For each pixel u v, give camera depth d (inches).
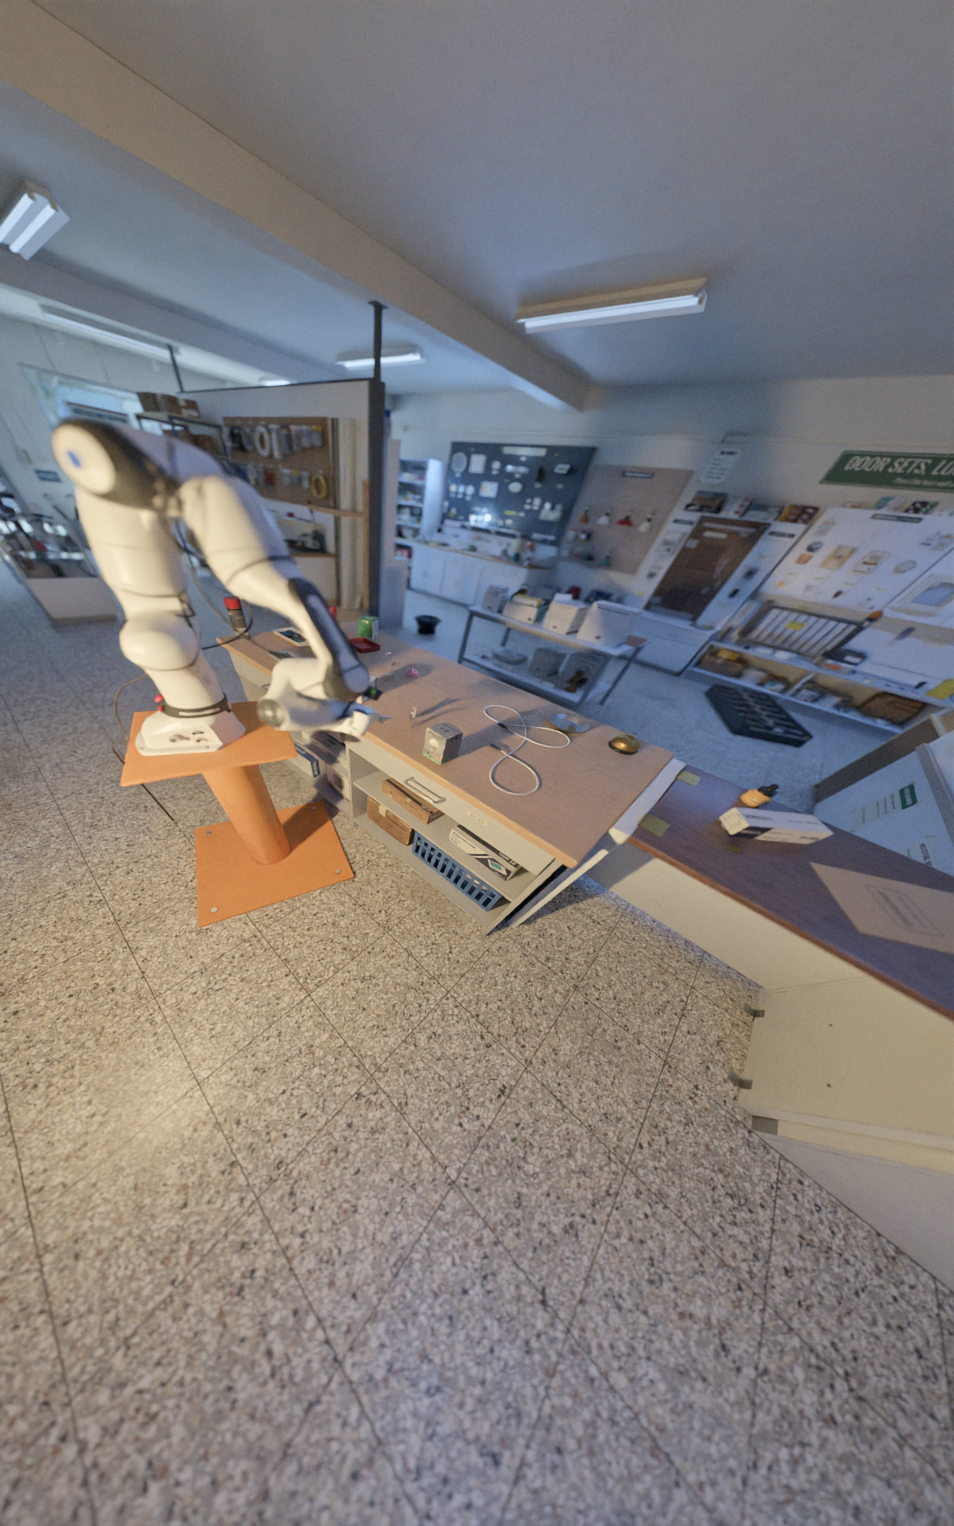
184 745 32.99
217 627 137.70
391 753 37.48
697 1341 27.22
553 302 89.88
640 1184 33.42
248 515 18.79
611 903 58.09
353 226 73.68
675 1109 38.12
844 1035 35.81
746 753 106.47
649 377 124.64
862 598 121.65
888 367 96.40
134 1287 26.21
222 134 58.04
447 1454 22.91
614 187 57.24
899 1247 32.10
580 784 35.44
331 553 142.13
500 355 110.52
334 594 152.05
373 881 56.03
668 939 54.13
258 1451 22.31
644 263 72.39
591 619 90.67
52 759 69.13
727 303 80.60
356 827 64.57
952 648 117.74
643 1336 27.12
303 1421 23.18
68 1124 32.14
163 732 31.28
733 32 38.01
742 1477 23.44
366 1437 23.02
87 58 48.33
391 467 117.65
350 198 67.23
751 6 36.00
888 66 38.81
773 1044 41.30
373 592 141.30
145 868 53.11
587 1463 23.20
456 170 58.40
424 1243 29.31
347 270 77.19
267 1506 21.15
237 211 63.58
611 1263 29.63
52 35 46.20
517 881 42.32
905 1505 23.35
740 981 50.24
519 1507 21.93
